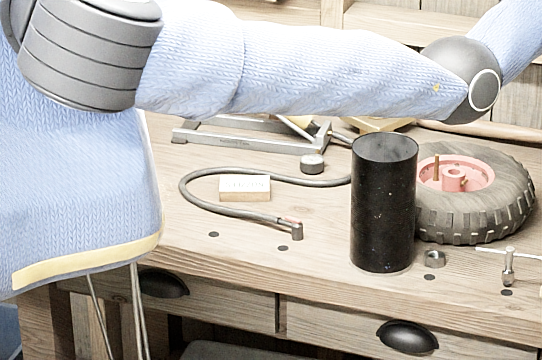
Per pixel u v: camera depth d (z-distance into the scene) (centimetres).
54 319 242.8
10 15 152.1
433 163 228.6
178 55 146.7
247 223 224.3
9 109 158.4
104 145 162.6
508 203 215.7
